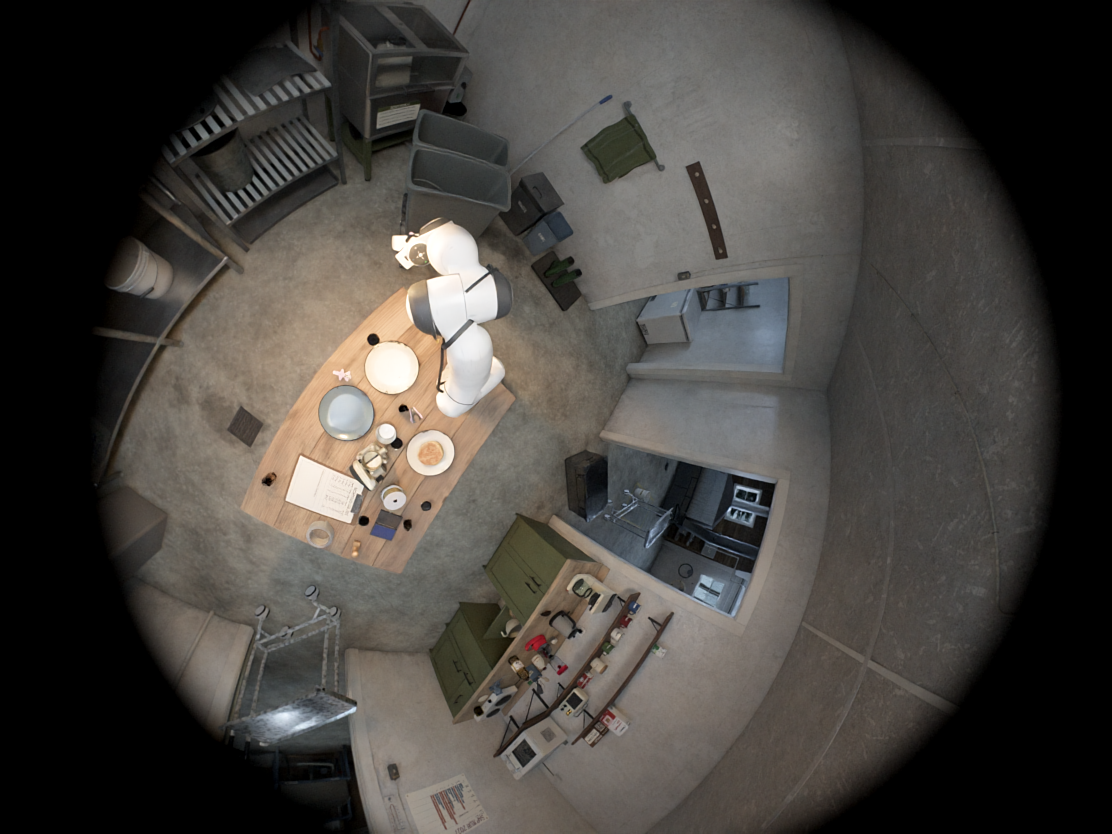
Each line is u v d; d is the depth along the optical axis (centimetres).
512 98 70.1
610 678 102.1
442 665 114.5
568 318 226.7
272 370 62.6
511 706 102.0
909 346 33.7
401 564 73.2
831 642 33.5
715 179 81.7
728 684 64.4
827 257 74.1
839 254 66.9
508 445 195.1
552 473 238.1
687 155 77.1
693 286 158.3
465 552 169.6
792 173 52.2
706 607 111.0
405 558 74.9
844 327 95.5
